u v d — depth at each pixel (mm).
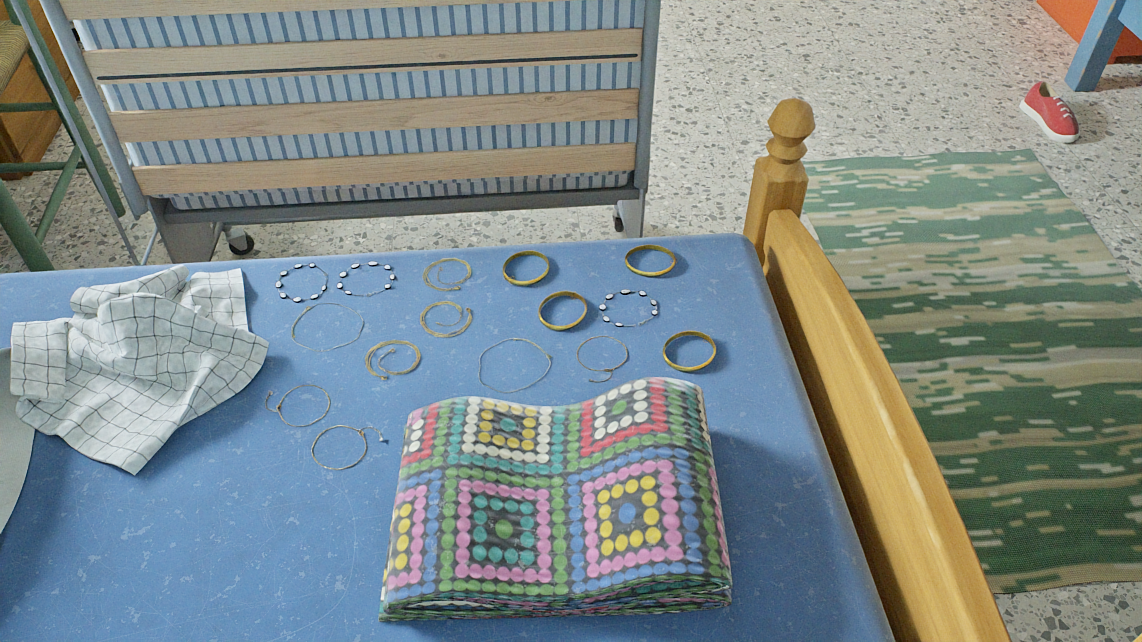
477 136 1306
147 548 841
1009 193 1987
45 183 2013
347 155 1309
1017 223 1912
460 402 907
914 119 2209
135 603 801
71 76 2240
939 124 2193
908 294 1753
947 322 1698
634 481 813
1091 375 1604
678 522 782
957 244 1862
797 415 957
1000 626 715
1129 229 1906
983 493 1425
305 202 1465
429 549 794
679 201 1971
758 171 1187
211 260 1827
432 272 1117
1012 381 1593
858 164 2066
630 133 1329
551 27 1195
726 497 883
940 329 1685
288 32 1167
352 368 1003
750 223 1243
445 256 1139
